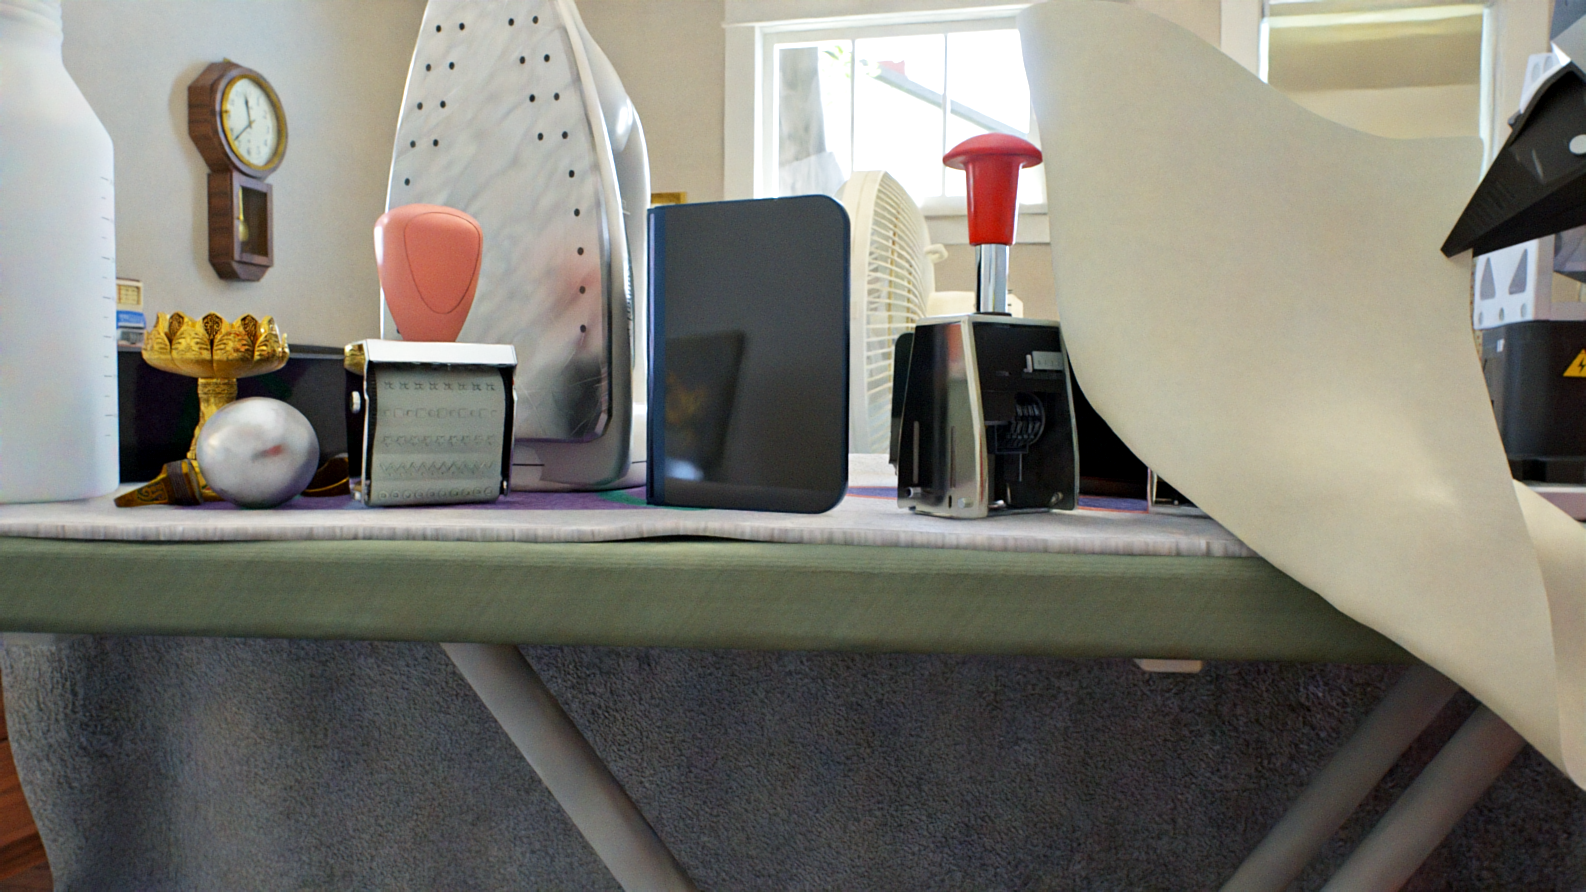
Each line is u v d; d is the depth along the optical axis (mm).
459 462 454
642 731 764
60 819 762
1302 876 727
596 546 360
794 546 361
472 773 773
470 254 450
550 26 506
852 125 4157
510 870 774
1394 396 351
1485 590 299
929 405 428
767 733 759
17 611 368
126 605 365
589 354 509
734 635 352
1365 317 373
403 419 437
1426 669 553
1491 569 302
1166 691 736
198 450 428
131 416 548
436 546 362
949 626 347
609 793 548
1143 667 358
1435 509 316
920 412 432
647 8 4237
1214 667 732
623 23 4260
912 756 748
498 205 518
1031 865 745
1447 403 352
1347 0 3725
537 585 356
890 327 1397
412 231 435
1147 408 359
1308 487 325
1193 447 346
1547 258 492
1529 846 717
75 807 765
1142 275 364
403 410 436
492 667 544
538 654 767
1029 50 410
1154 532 372
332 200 3759
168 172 3068
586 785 544
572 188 507
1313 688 725
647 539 377
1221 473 339
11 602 368
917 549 356
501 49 513
